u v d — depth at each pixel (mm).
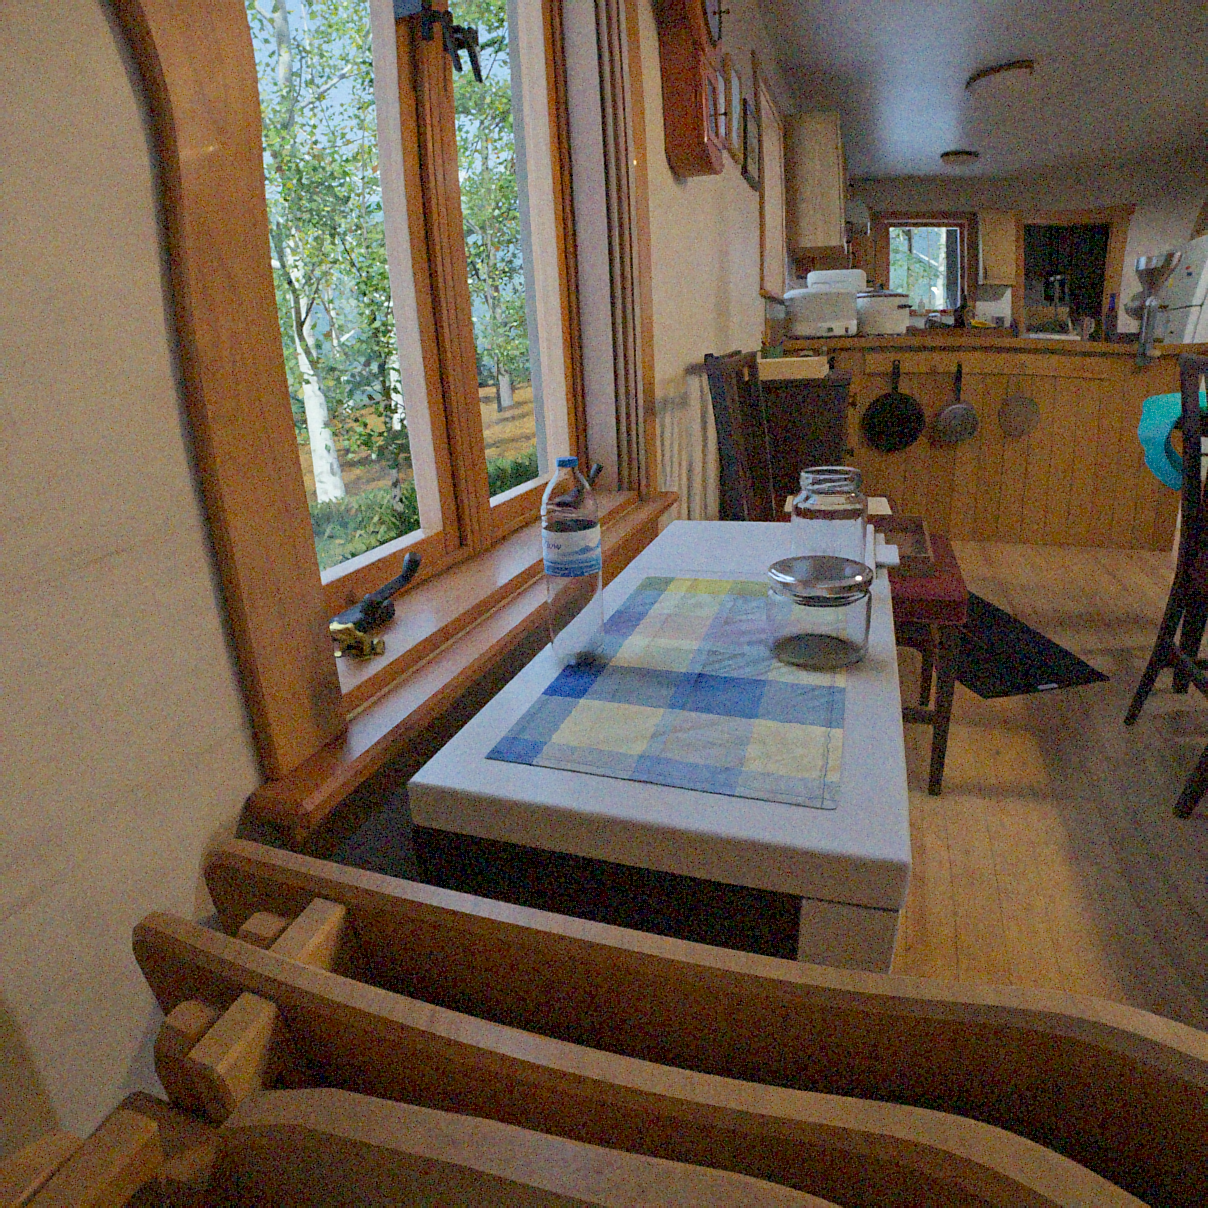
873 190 6877
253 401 525
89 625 428
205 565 515
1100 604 2490
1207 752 1296
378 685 719
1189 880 1184
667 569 911
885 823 412
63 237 384
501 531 1194
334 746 624
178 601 494
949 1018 204
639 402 1479
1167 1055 187
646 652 660
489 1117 215
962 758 1651
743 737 510
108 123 404
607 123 1323
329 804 566
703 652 649
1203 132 5605
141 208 429
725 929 432
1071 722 1750
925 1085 217
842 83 3984
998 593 2666
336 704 634
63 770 410
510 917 258
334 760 602
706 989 231
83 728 425
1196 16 3815
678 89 1531
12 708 377
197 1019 224
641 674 616
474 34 946
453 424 1040
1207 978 1014
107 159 404
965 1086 212
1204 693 1358
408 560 844
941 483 3313
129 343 438
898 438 3262
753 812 430
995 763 1618
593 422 1519
